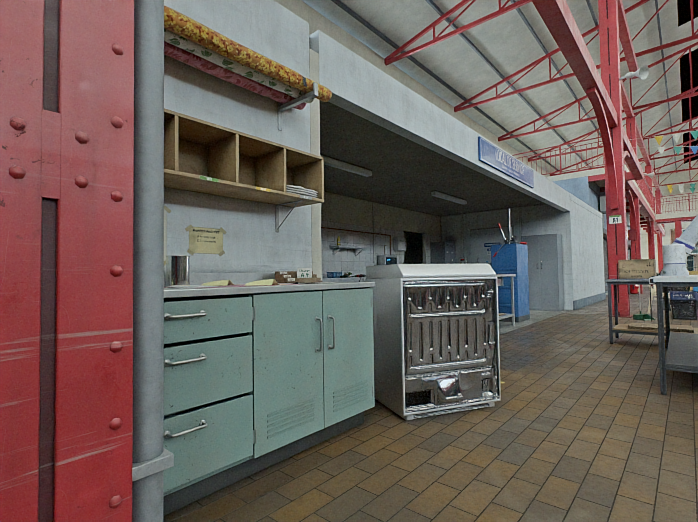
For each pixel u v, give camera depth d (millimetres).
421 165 6125
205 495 1619
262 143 2230
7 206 703
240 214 2422
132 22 875
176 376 1475
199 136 2105
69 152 777
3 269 696
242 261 2421
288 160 2565
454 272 2579
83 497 775
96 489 792
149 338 923
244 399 1694
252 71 2246
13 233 708
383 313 2656
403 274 2438
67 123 776
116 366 827
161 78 977
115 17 849
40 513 733
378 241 9204
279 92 2535
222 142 2153
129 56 868
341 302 2188
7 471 691
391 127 3858
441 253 10825
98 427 798
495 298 2701
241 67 2196
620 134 7804
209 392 1573
